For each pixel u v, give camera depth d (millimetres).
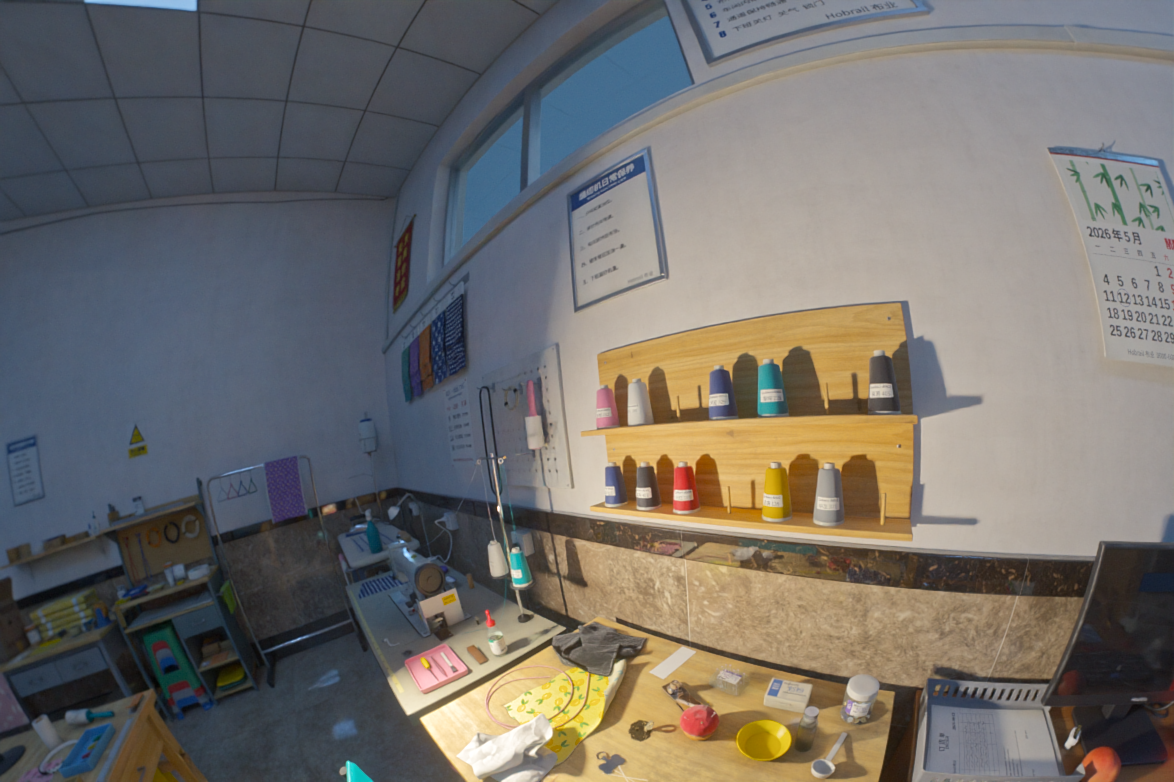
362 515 2091
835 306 573
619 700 697
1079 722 218
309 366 1864
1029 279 303
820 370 614
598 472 1055
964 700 455
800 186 527
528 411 1183
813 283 586
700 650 853
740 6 338
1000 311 366
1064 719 256
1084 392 279
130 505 644
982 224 327
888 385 487
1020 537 416
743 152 566
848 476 624
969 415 458
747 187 595
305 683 1440
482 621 1100
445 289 1496
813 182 508
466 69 971
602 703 686
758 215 605
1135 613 156
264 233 1220
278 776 698
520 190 1160
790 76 410
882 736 453
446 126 1371
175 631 788
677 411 777
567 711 666
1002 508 439
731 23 387
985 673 456
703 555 853
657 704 675
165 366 815
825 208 516
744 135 546
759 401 643
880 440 571
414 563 1031
